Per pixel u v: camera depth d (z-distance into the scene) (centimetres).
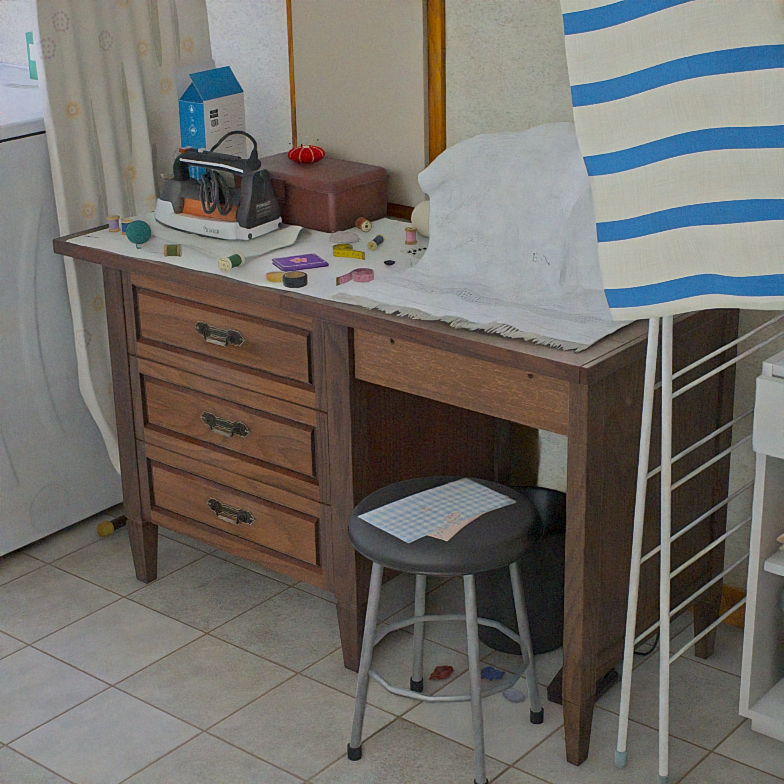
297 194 319.2
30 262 334.6
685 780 266.9
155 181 348.0
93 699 294.8
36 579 340.6
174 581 338.4
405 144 330.3
